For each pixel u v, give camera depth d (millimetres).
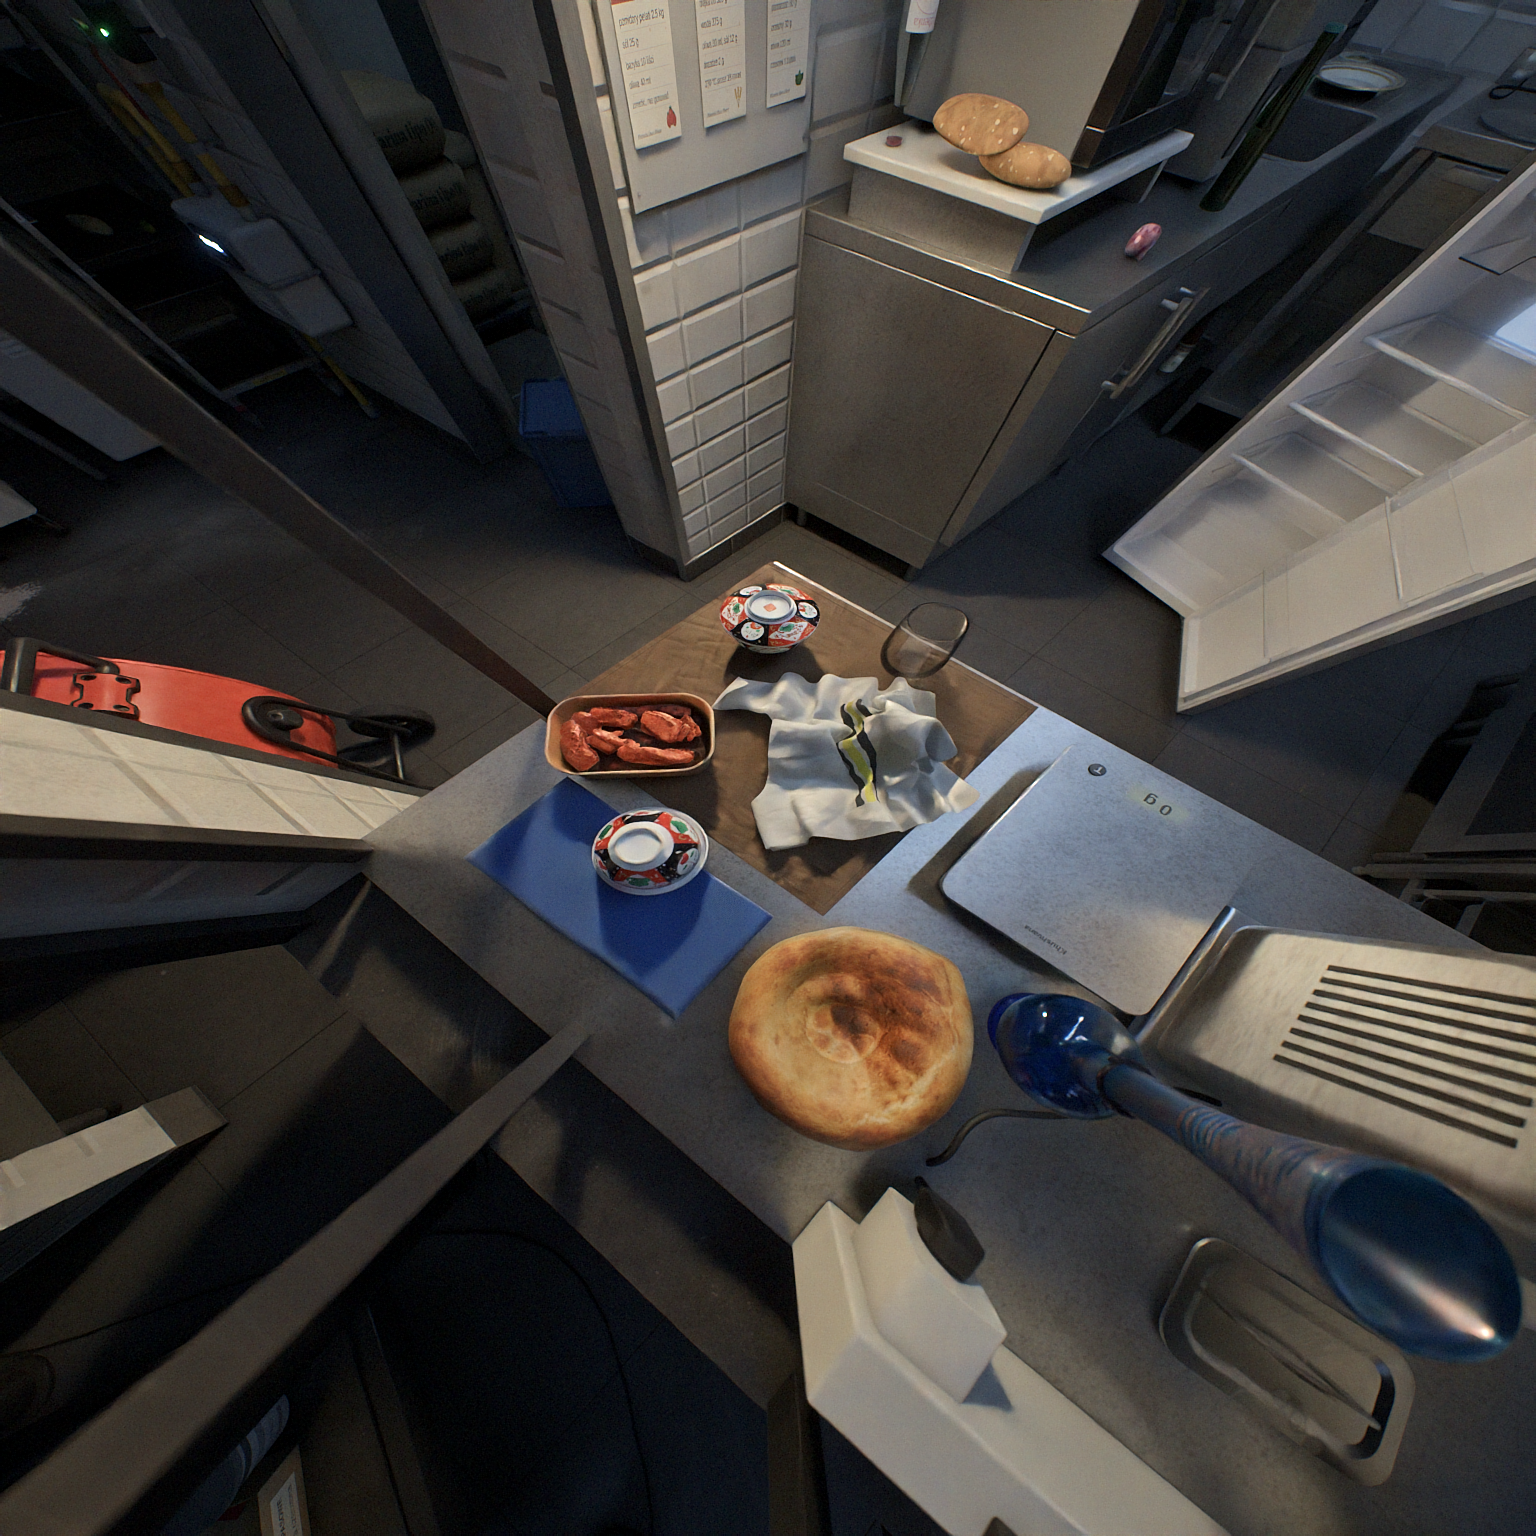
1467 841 1160
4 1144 898
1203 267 1054
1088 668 1601
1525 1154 204
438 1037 454
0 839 230
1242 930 401
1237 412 1851
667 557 1628
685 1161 423
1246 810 1424
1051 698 1553
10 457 1841
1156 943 393
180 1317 958
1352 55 1330
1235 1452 319
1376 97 1264
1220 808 491
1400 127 1264
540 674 1538
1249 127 940
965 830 475
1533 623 1723
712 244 885
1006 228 826
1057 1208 365
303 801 507
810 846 464
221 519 1750
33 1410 899
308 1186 1040
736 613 486
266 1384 602
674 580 1697
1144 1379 331
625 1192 414
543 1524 868
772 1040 369
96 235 1515
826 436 1368
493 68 657
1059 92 753
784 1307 389
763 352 1152
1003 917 398
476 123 738
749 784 487
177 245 1499
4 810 270
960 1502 236
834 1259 311
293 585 1646
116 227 1536
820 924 438
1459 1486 315
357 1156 1062
